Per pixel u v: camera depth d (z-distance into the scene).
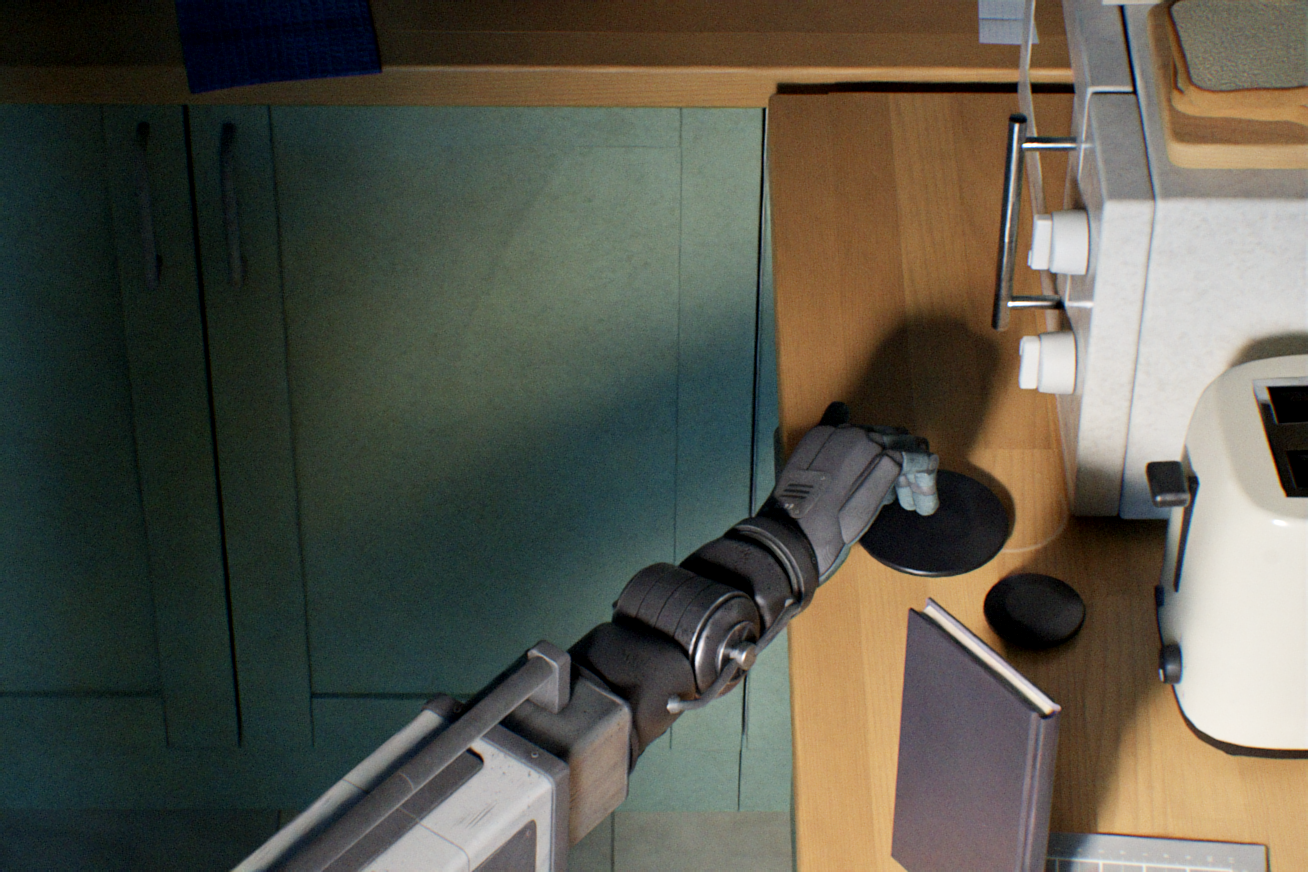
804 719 2.341
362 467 3.161
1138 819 2.282
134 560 3.229
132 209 2.975
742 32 2.877
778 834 3.503
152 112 2.914
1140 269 2.324
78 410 3.119
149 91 2.854
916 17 2.894
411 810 2.066
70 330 3.064
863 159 2.762
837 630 2.400
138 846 3.484
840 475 2.334
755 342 3.092
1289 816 2.285
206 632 3.273
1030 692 2.078
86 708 3.332
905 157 2.764
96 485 3.173
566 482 3.173
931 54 2.859
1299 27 2.348
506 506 3.191
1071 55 2.463
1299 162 2.308
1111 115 2.356
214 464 3.150
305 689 3.318
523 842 2.092
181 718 3.341
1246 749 2.307
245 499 3.173
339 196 2.977
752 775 3.492
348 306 3.049
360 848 2.043
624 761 2.175
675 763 3.481
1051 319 2.571
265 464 3.148
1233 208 2.293
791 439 2.534
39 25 2.875
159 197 2.967
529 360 3.087
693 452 3.142
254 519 3.188
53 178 2.964
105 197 2.977
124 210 2.975
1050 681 2.368
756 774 3.491
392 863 2.039
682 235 2.994
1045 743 2.071
